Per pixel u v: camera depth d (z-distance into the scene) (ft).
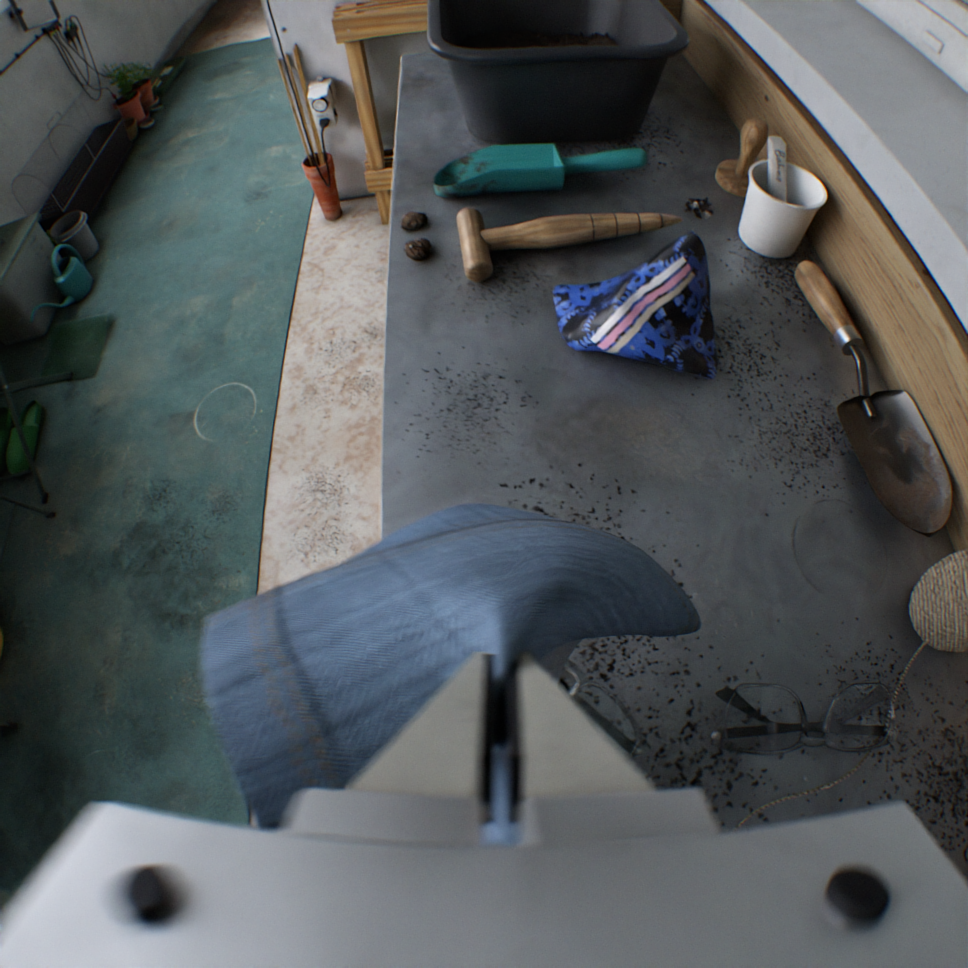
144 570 4.396
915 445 1.378
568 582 0.448
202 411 5.125
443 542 0.543
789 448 1.474
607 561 0.544
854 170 1.573
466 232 1.805
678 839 0.167
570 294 1.732
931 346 1.328
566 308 1.699
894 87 1.417
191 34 10.490
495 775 0.600
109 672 3.991
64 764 3.636
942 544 1.313
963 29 1.266
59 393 5.396
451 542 0.538
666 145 2.167
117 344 5.657
